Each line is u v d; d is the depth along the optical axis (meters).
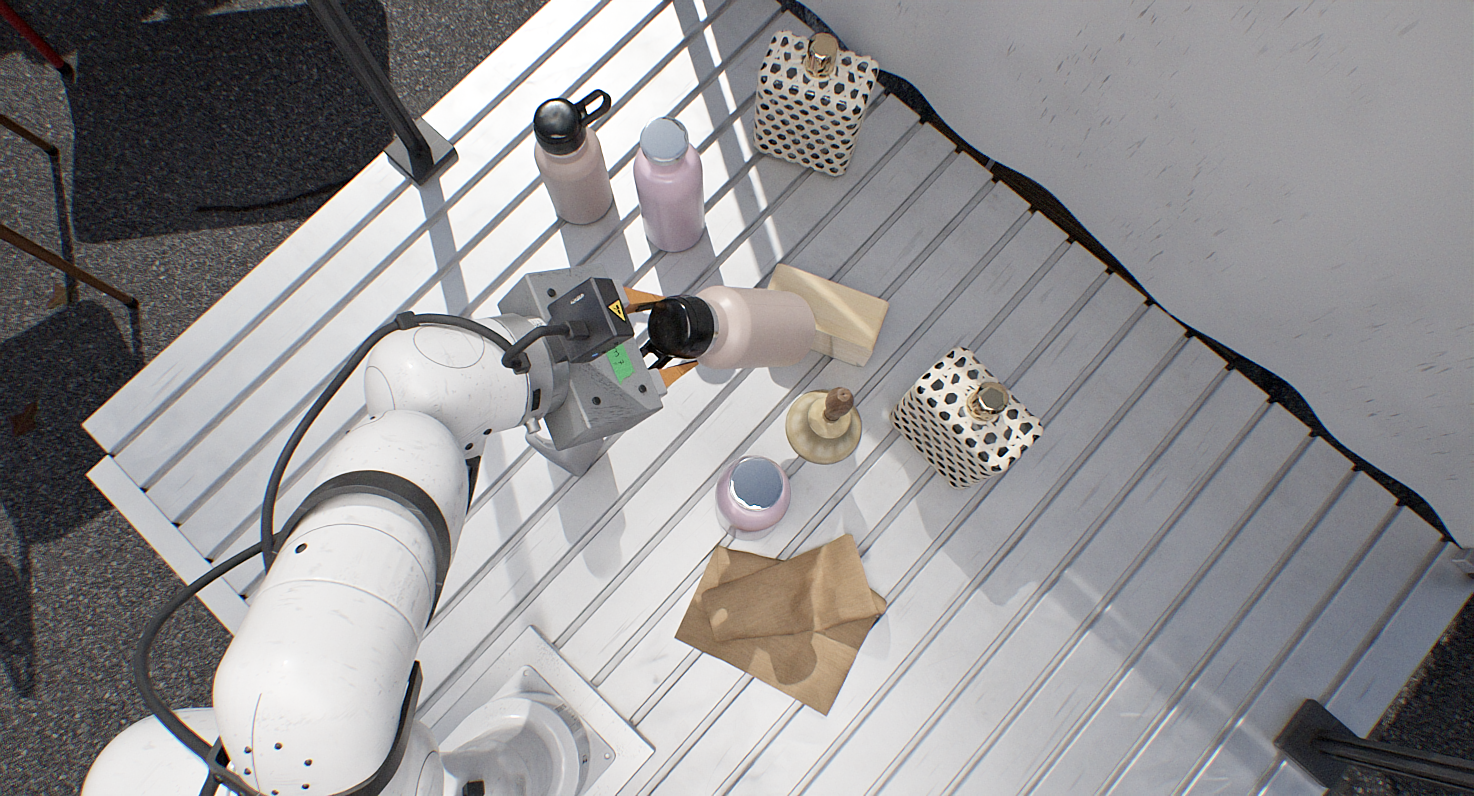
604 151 1.025
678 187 0.854
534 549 0.926
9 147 1.951
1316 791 0.868
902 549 0.923
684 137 0.817
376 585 0.408
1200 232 0.858
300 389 0.966
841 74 0.881
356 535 0.421
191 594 0.511
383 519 0.433
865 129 1.028
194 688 1.697
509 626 0.909
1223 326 0.939
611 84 1.044
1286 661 0.896
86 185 1.929
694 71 1.047
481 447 0.592
